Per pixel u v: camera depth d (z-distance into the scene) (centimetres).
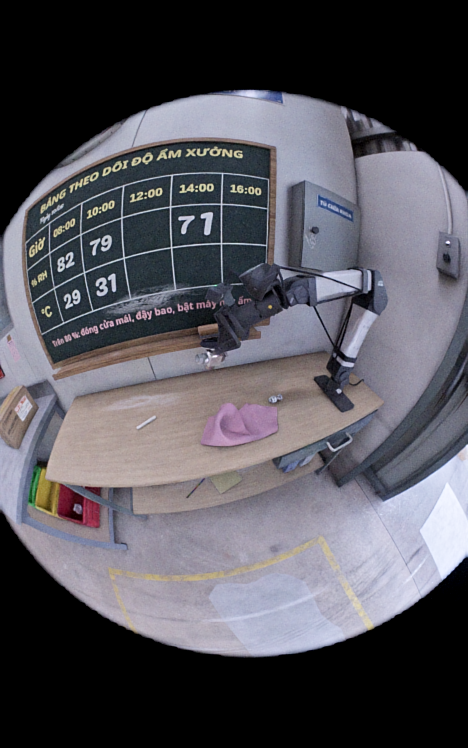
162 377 64.6
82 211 15.5
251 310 35.8
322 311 71.3
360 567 38.3
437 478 68.2
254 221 39.7
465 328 19.5
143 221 28.9
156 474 33.4
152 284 42.3
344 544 56.7
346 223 39.3
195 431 45.5
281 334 71.8
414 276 34.0
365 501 78.7
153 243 34.6
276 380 65.3
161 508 66.2
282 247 48.9
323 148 18.7
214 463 37.9
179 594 29.2
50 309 27.8
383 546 44.9
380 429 63.0
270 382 64.3
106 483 27.6
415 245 27.4
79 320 36.8
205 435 43.3
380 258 44.9
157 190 23.7
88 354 44.1
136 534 57.8
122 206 22.4
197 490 78.8
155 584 30.9
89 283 32.3
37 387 36.7
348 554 49.8
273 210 37.7
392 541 44.9
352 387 62.0
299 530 71.0
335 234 41.8
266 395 58.4
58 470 23.5
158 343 51.8
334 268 50.5
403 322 45.3
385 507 69.7
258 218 39.3
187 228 35.5
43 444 52.5
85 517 36.9
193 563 50.9
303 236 40.7
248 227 40.6
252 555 58.8
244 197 33.4
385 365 58.0
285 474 88.7
